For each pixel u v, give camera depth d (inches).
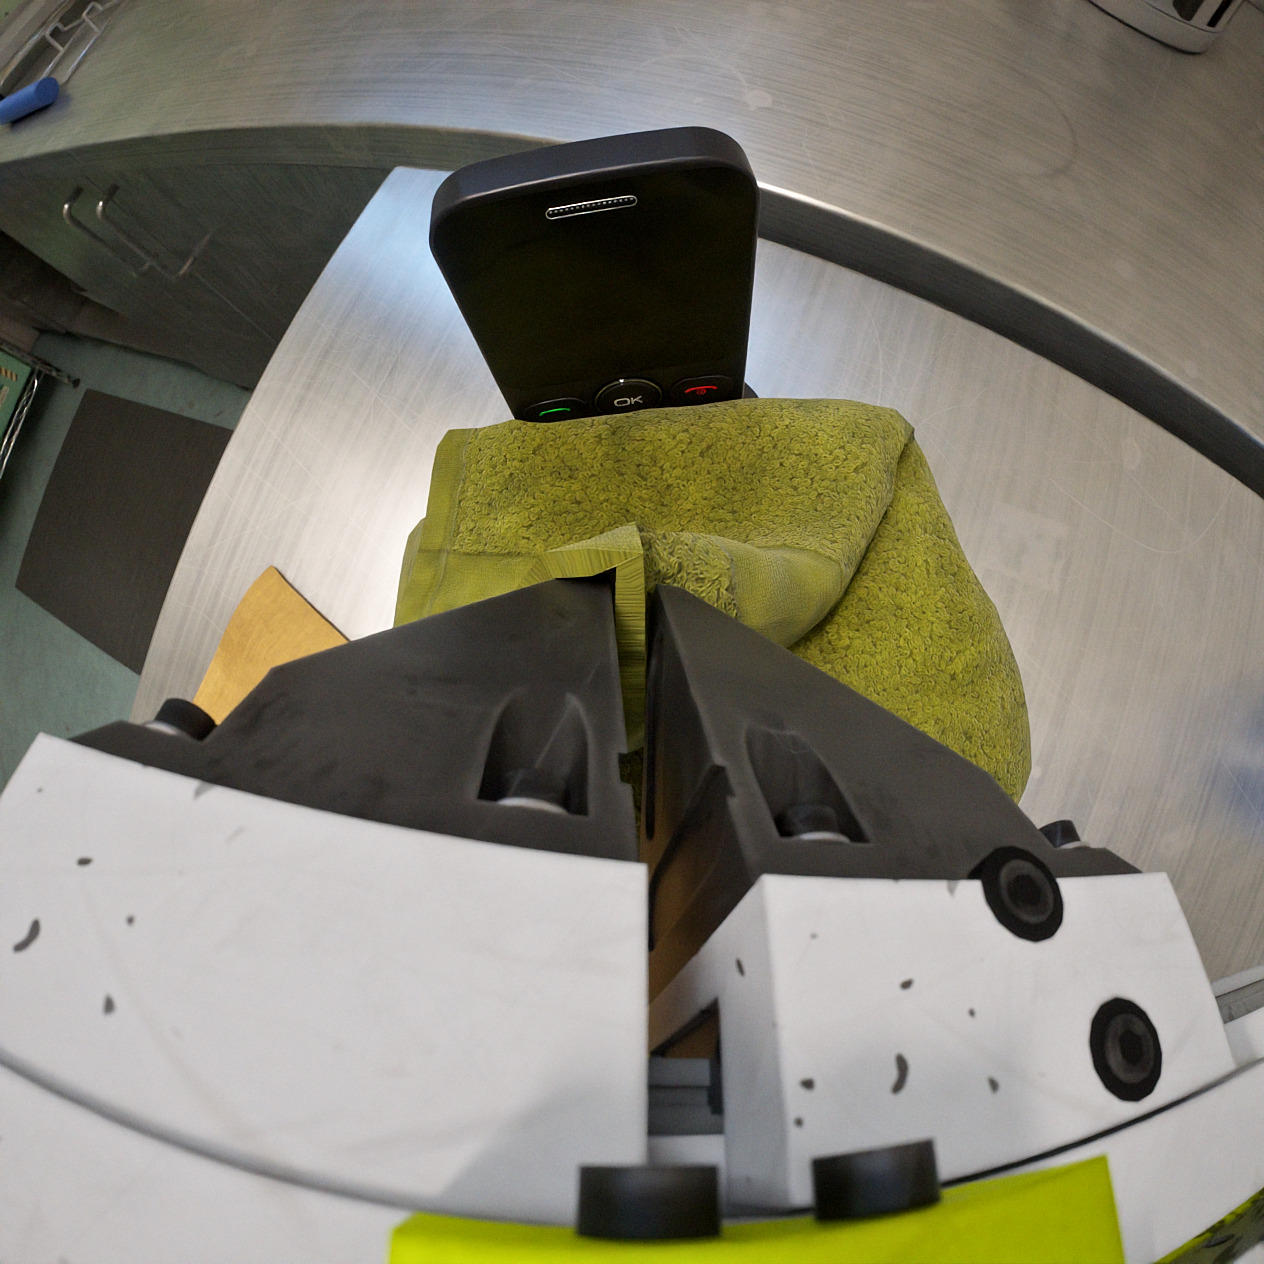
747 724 2.37
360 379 8.64
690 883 2.17
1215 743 7.20
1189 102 8.20
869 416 5.60
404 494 8.40
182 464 47.89
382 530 8.37
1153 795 7.24
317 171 12.77
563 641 2.74
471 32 9.41
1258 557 7.36
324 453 8.57
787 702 2.63
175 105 10.14
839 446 5.41
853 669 5.59
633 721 3.76
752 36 8.89
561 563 3.48
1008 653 5.67
